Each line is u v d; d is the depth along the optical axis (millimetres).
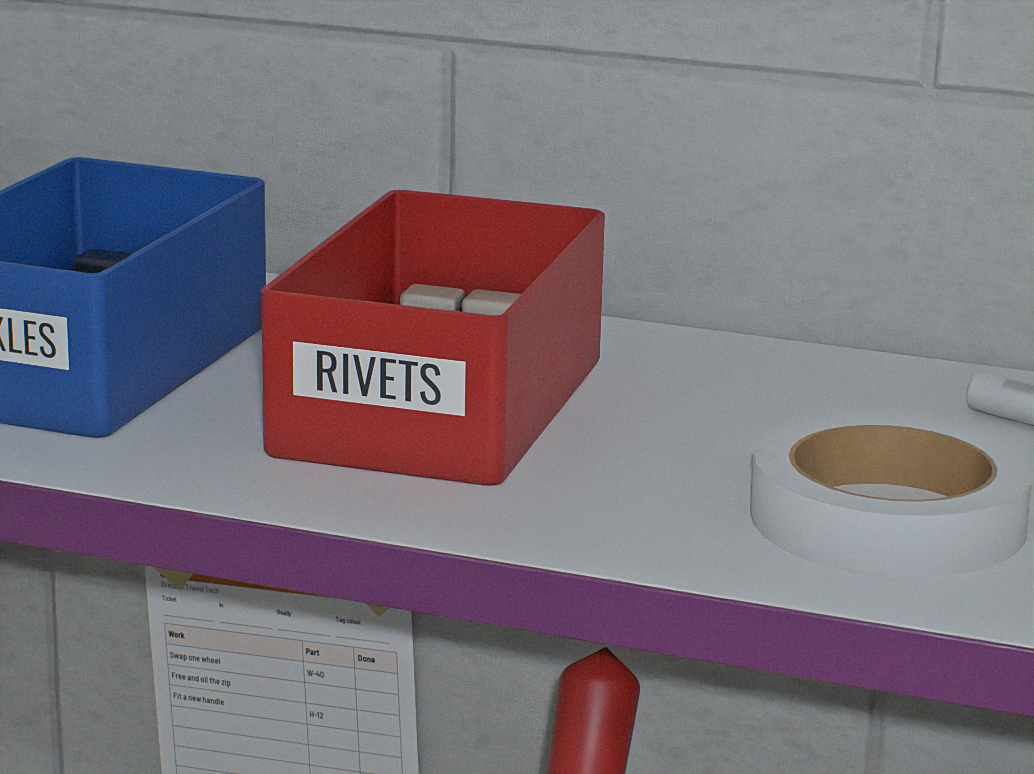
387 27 1151
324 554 907
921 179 1090
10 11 1215
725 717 1208
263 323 957
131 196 1129
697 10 1099
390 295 1104
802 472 910
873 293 1114
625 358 1098
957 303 1102
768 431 1016
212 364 1078
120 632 1313
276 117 1185
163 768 1327
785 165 1108
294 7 1163
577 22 1119
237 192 1110
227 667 1292
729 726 1209
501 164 1154
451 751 1267
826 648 852
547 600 882
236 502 932
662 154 1126
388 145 1170
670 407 1040
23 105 1229
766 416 1033
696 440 1005
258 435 999
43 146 1233
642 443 1000
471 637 1241
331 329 947
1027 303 1092
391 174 1174
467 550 895
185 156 1208
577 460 981
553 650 1228
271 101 1183
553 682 1234
